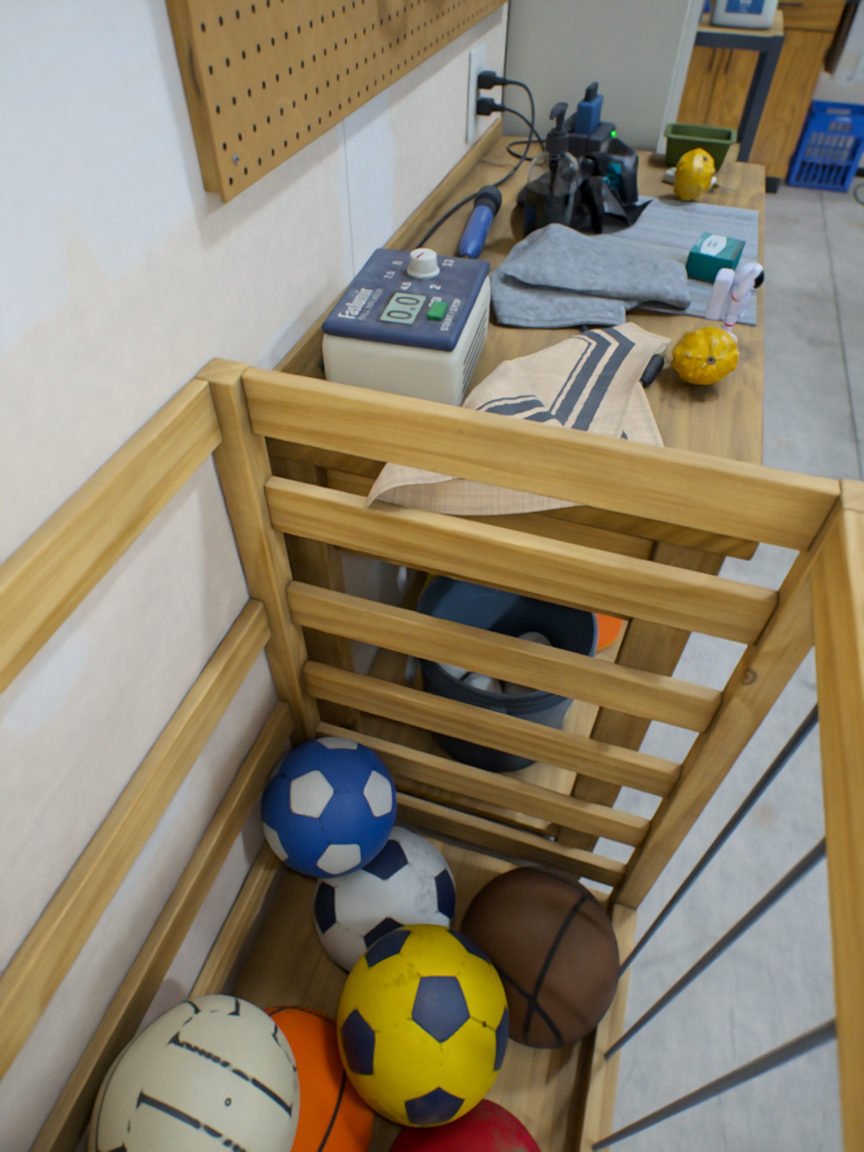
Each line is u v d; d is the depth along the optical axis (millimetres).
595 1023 956
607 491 593
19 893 572
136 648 649
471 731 932
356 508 702
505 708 1088
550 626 1330
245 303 689
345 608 826
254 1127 667
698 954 1228
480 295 763
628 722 917
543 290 914
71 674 570
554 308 901
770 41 2105
